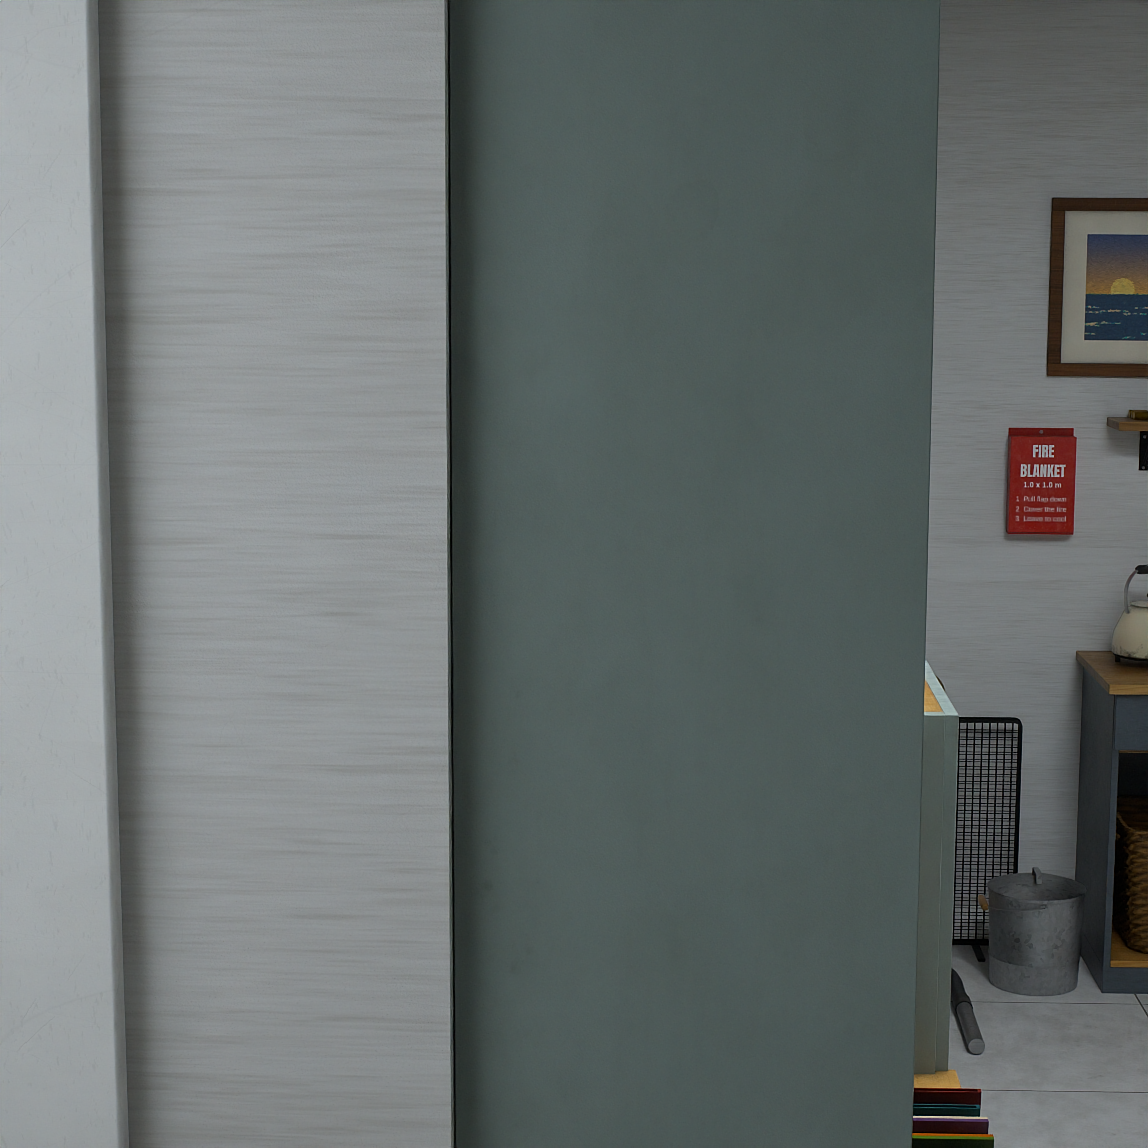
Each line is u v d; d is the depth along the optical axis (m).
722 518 1.258
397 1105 1.301
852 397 1.245
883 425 1.246
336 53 1.217
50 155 1.214
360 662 1.264
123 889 1.290
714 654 1.269
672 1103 1.308
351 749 1.272
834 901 1.286
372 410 1.244
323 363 1.241
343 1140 1.305
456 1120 1.316
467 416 1.257
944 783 2.903
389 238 1.230
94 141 1.214
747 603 1.264
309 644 1.264
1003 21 5.698
